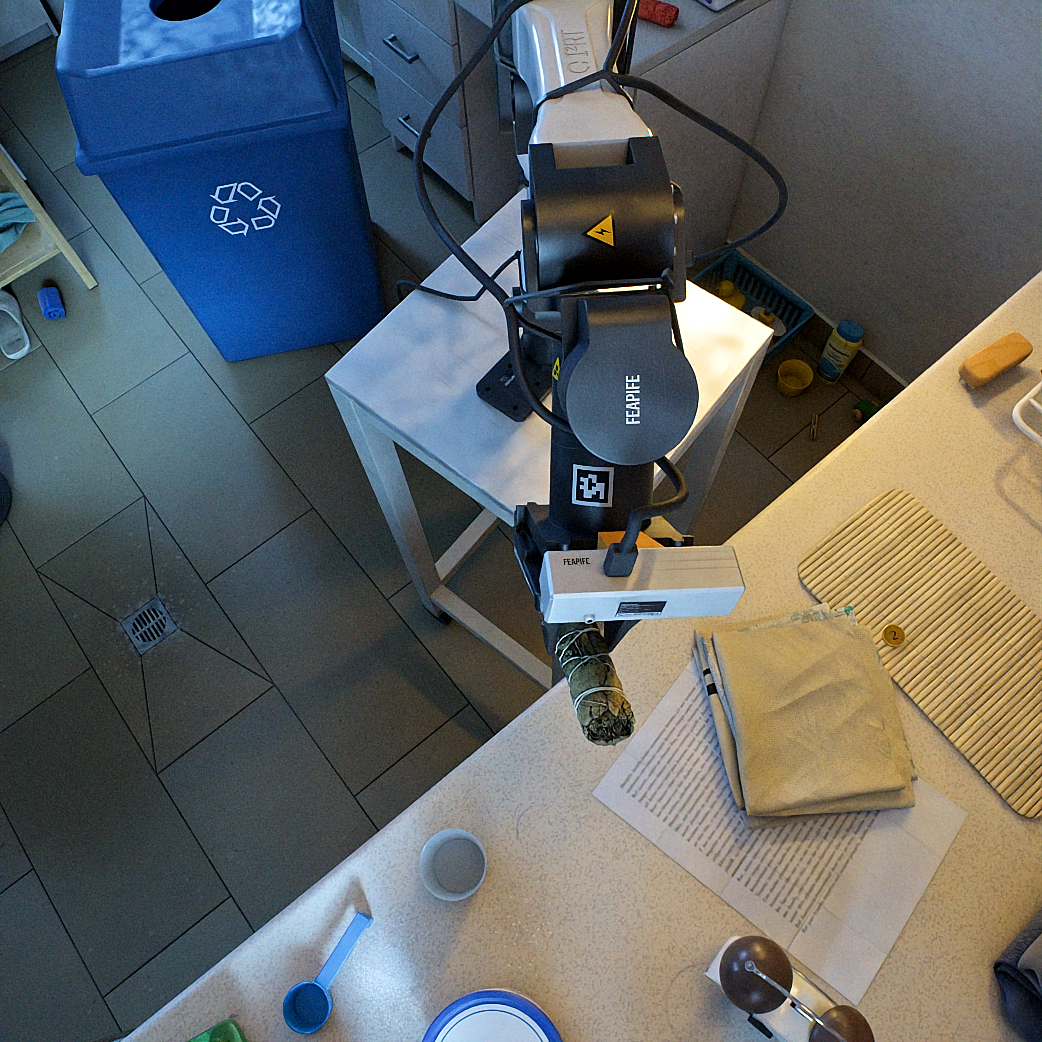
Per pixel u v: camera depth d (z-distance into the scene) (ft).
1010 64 4.120
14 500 6.407
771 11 4.879
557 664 4.229
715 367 3.056
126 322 7.110
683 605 1.212
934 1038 2.230
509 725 2.659
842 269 6.024
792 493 2.956
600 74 1.381
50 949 5.044
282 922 2.420
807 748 2.525
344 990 2.338
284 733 5.582
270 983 2.350
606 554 1.206
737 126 5.623
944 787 2.515
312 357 6.877
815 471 2.993
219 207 5.303
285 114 4.772
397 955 2.374
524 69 1.691
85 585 6.083
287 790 5.423
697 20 4.577
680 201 1.291
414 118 6.966
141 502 6.359
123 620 5.963
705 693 2.663
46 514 6.344
